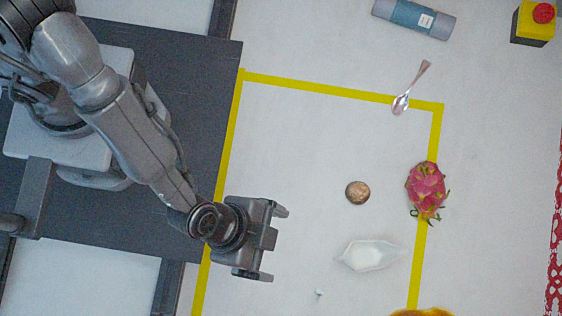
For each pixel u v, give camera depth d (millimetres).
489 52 1111
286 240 1055
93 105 490
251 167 1076
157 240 1008
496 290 1039
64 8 449
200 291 1040
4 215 759
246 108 1094
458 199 1066
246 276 759
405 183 1034
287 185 1071
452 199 1066
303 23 1121
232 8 1083
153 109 546
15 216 793
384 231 1057
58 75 463
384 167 1076
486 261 1048
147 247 1006
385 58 1109
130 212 1016
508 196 1066
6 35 432
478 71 1105
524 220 1059
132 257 1050
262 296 1039
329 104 1095
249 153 1080
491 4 1126
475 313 1033
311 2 1128
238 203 731
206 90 1051
